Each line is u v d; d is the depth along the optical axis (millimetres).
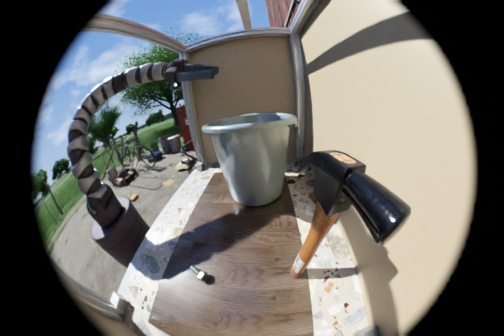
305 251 143
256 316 137
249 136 275
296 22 245
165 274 203
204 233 332
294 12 554
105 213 233
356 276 161
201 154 682
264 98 557
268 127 253
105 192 270
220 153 332
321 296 152
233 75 503
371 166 179
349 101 215
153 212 1422
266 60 457
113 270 509
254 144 287
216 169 681
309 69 380
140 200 1658
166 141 3661
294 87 517
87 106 144
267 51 431
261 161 315
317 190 105
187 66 337
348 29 102
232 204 436
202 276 201
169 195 1765
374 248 141
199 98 562
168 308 125
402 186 101
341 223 286
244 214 392
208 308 148
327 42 198
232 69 487
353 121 219
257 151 298
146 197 1732
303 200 418
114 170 2299
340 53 174
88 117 167
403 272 52
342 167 70
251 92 545
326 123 357
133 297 109
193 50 413
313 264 225
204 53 434
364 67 127
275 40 394
